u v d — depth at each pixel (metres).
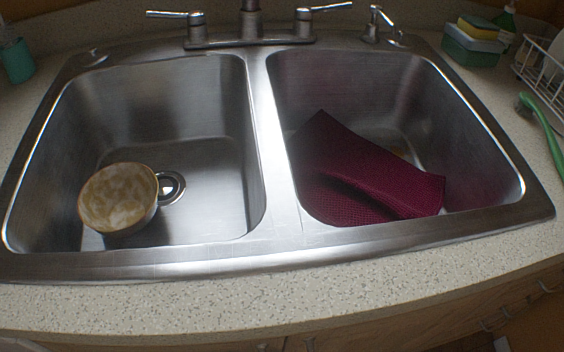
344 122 0.729
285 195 0.368
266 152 0.410
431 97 0.623
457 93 0.540
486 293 0.517
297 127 0.721
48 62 0.578
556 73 0.559
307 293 0.300
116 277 0.293
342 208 0.596
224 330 0.274
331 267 0.318
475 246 0.336
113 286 0.290
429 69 0.613
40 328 0.250
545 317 0.833
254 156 0.443
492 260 0.324
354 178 0.639
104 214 0.550
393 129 0.749
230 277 0.306
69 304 0.272
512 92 0.571
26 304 0.263
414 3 0.665
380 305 0.293
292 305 0.292
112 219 0.553
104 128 0.630
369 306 0.292
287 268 0.313
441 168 0.612
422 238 0.337
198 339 0.285
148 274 0.298
